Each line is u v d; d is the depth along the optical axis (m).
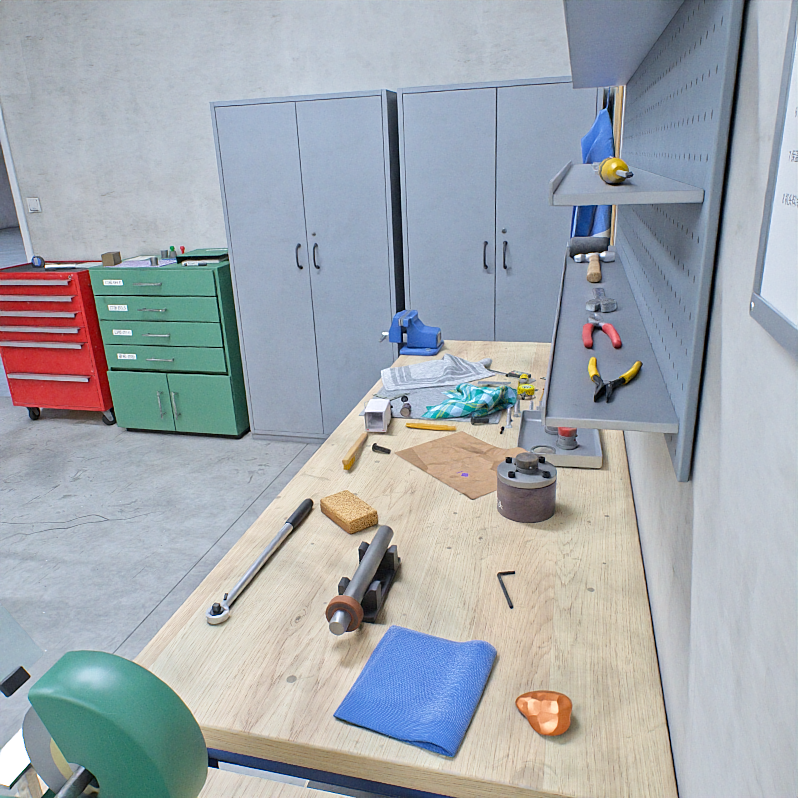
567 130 2.880
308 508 1.273
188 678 0.882
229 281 3.628
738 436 0.527
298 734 0.787
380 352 3.453
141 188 3.979
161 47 3.663
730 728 0.510
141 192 3.987
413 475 1.417
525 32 3.192
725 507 0.558
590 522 1.207
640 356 0.942
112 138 3.918
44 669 2.131
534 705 0.790
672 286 0.808
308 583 1.069
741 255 0.545
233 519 2.983
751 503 0.482
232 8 3.498
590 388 0.825
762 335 0.474
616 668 0.866
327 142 3.159
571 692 0.831
